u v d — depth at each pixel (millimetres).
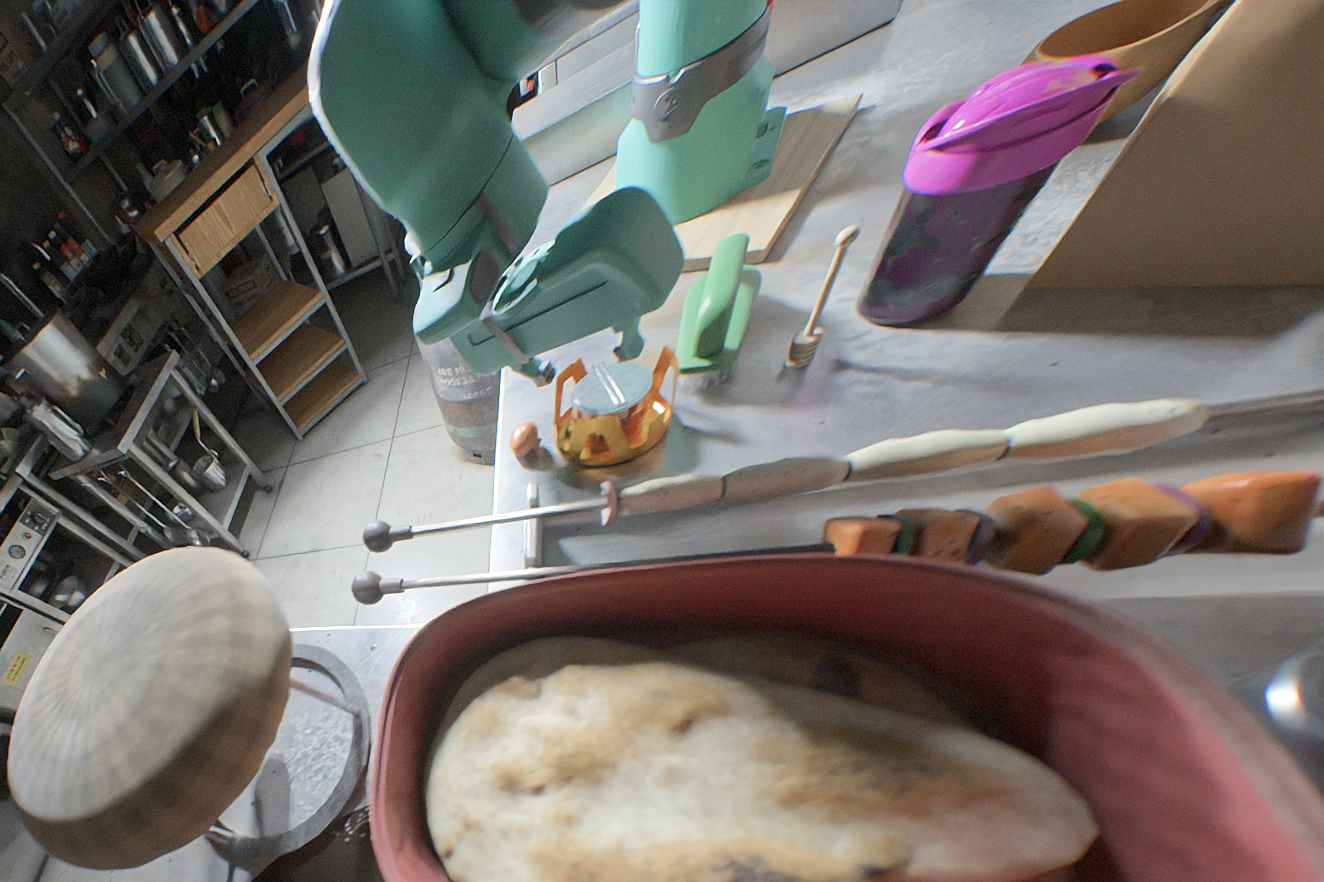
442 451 1774
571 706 249
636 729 228
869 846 176
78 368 1447
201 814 196
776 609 230
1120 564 228
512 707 264
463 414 1429
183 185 1753
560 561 428
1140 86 358
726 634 252
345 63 255
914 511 268
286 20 3568
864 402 372
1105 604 195
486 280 317
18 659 1616
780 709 209
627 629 275
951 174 307
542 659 270
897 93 511
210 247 1640
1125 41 380
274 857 317
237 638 213
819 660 216
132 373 1782
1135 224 305
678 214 546
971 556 250
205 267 1671
